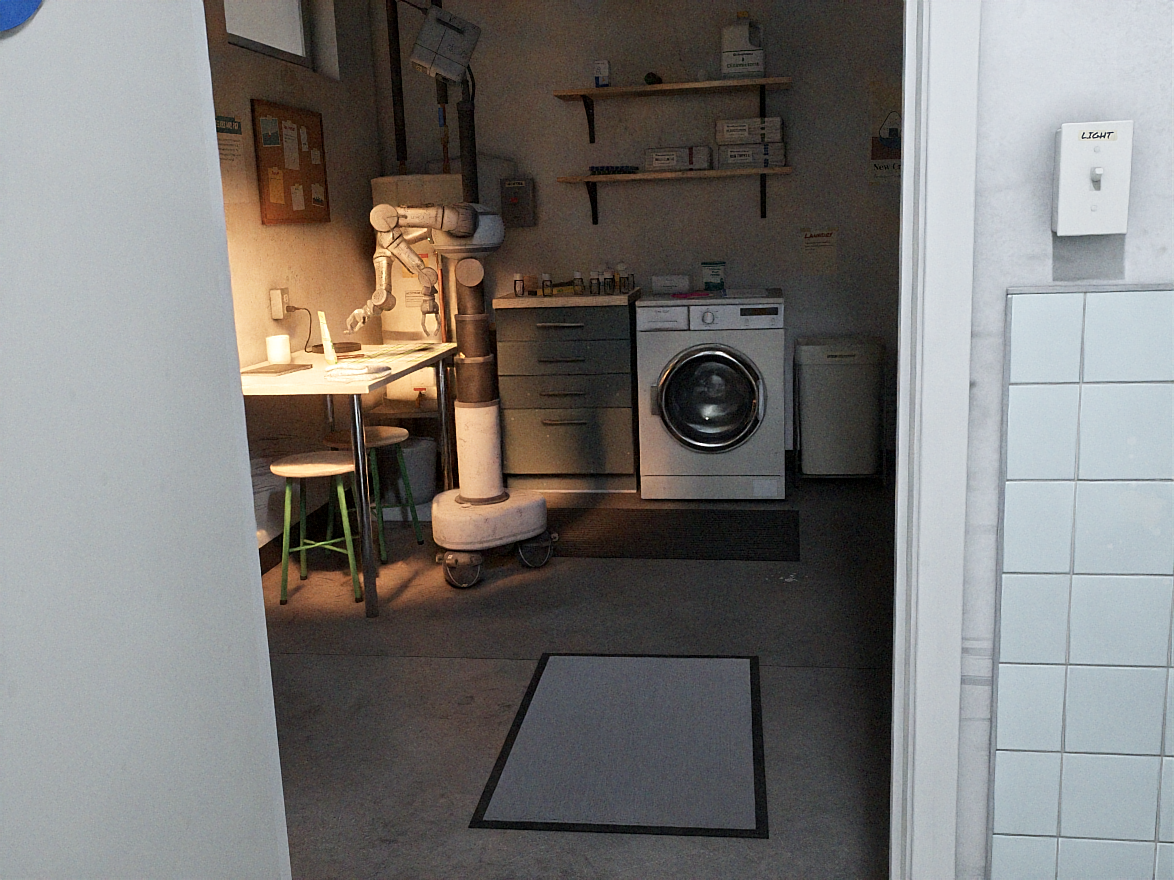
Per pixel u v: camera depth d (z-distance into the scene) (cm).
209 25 355.8
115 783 109.2
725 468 459.4
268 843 147.9
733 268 499.5
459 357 366.6
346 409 470.1
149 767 116.1
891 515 433.8
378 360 379.4
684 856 210.0
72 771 101.7
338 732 266.9
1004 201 120.4
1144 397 121.7
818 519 432.3
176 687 122.5
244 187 378.8
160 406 120.1
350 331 370.5
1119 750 130.0
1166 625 126.3
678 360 449.0
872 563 376.8
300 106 425.4
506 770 244.3
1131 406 122.1
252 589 151.4
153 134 119.8
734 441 451.7
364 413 491.2
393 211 335.0
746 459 457.2
